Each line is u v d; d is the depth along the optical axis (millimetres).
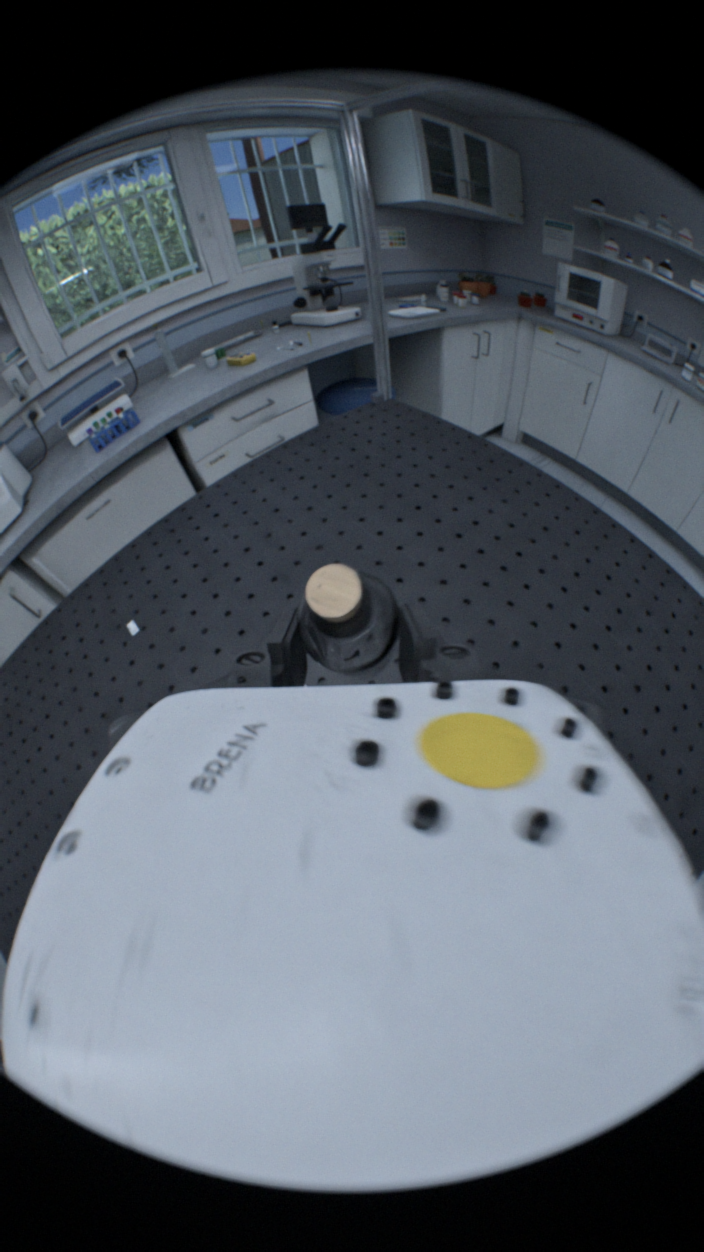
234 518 700
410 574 575
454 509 646
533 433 1722
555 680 457
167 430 746
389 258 1121
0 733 517
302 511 680
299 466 762
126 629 598
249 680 93
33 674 581
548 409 1517
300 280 901
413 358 1292
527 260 1126
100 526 817
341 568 97
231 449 943
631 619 482
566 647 478
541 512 615
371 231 433
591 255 790
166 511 951
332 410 1252
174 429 816
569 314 1053
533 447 1855
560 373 1285
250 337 1035
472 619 522
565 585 530
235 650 545
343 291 1192
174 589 627
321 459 765
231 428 890
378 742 50
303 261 803
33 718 527
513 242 1059
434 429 787
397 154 416
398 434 787
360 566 594
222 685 101
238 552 648
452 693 67
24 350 536
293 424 1021
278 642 110
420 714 62
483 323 1121
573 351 1124
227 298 942
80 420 797
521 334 1268
